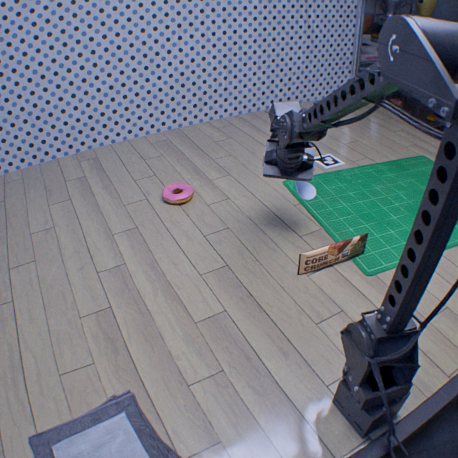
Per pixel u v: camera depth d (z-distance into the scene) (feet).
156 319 2.552
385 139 4.810
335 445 1.839
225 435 1.911
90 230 3.340
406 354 1.695
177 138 4.834
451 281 2.761
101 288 2.779
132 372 2.222
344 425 1.928
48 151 4.408
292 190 3.794
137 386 2.146
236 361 2.287
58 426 1.891
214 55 4.794
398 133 4.982
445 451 3.883
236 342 2.400
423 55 1.009
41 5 3.478
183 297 2.710
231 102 5.295
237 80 5.151
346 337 1.803
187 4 4.257
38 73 3.871
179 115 5.026
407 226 3.310
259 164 4.246
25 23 3.498
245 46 4.925
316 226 3.342
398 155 4.446
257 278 2.851
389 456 3.943
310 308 2.610
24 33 3.553
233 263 2.984
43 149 4.363
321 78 5.805
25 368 2.205
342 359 2.273
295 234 3.257
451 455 3.825
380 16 7.960
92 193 3.831
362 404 1.726
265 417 1.991
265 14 4.792
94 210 3.587
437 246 1.306
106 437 1.834
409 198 3.674
